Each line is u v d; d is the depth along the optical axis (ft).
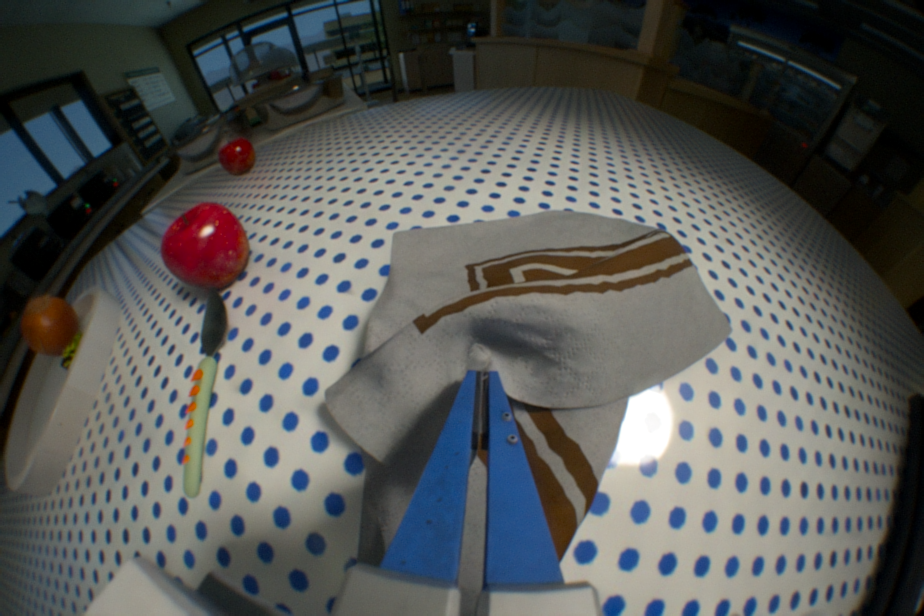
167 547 0.222
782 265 0.532
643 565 0.227
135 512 0.242
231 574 0.225
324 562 0.262
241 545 0.259
